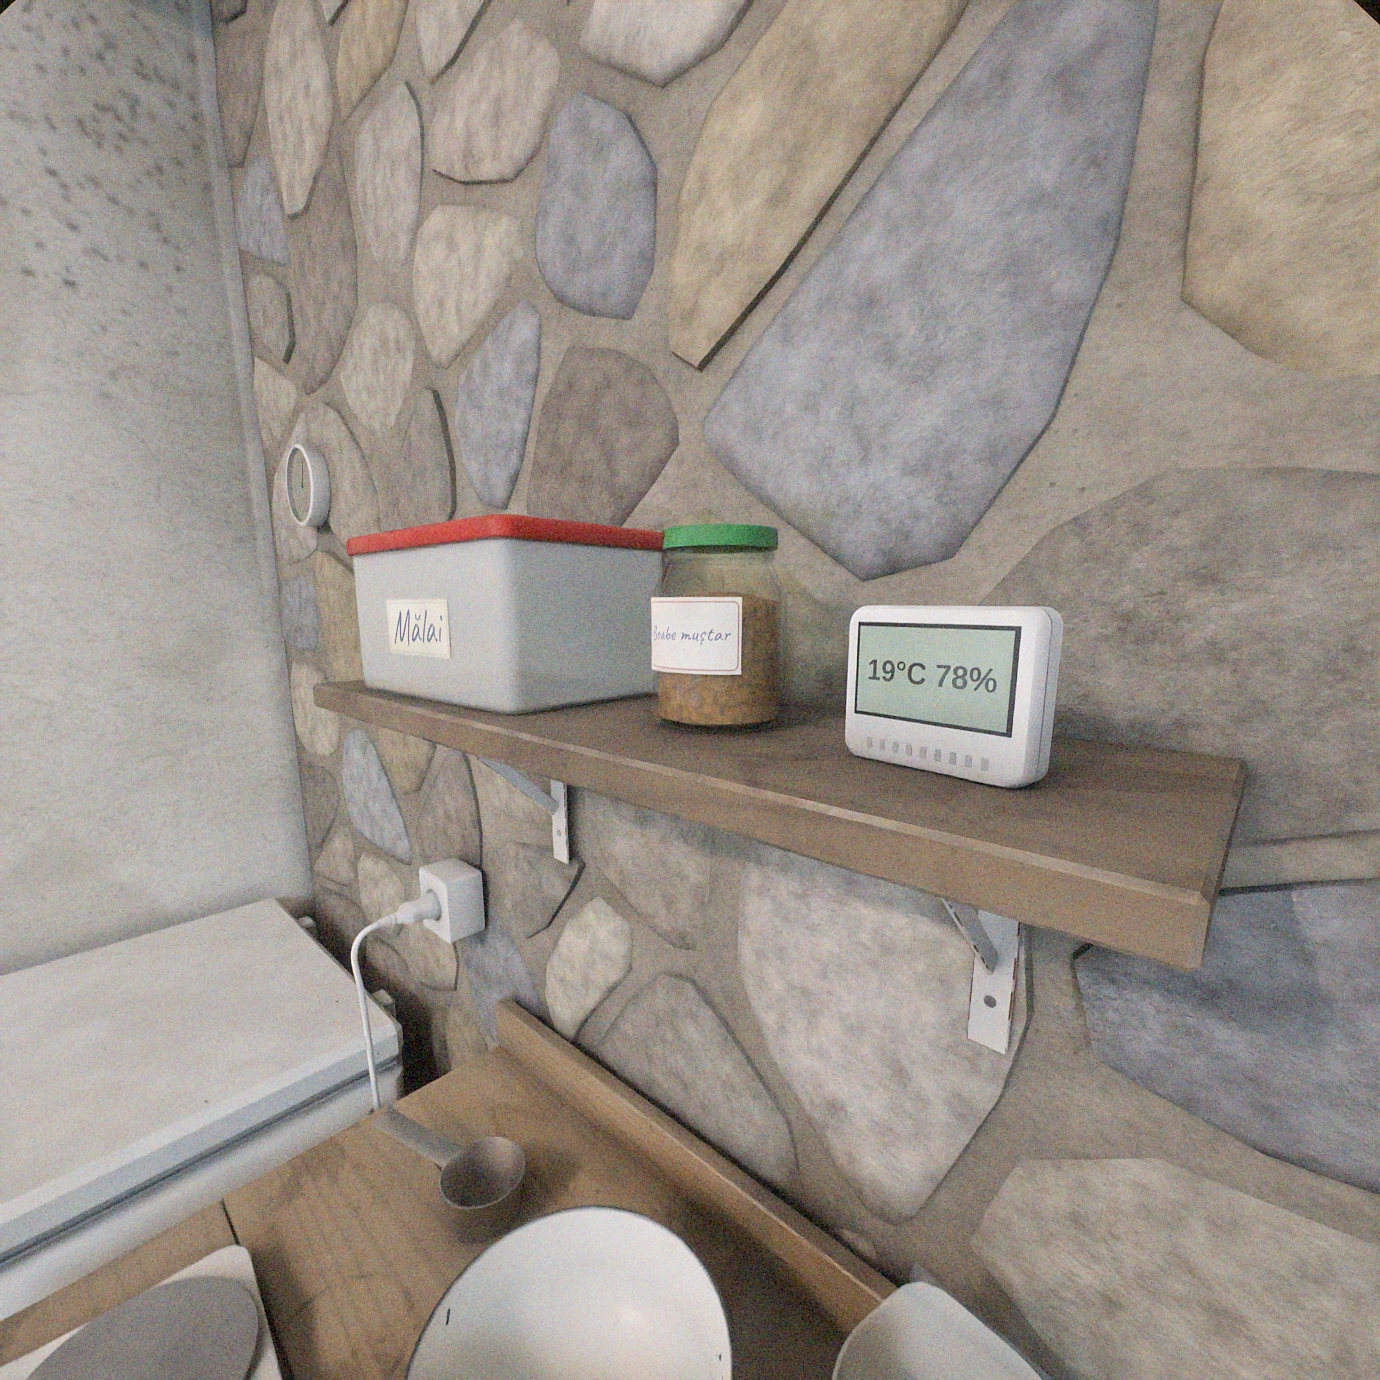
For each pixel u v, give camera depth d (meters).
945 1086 0.427
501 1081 0.751
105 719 1.114
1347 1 0.244
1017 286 0.339
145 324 1.089
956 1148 0.433
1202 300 0.295
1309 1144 0.305
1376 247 0.257
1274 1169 0.323
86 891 1.125
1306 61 0.259
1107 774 0.270
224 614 1.219
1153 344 0.311
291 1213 0.589
